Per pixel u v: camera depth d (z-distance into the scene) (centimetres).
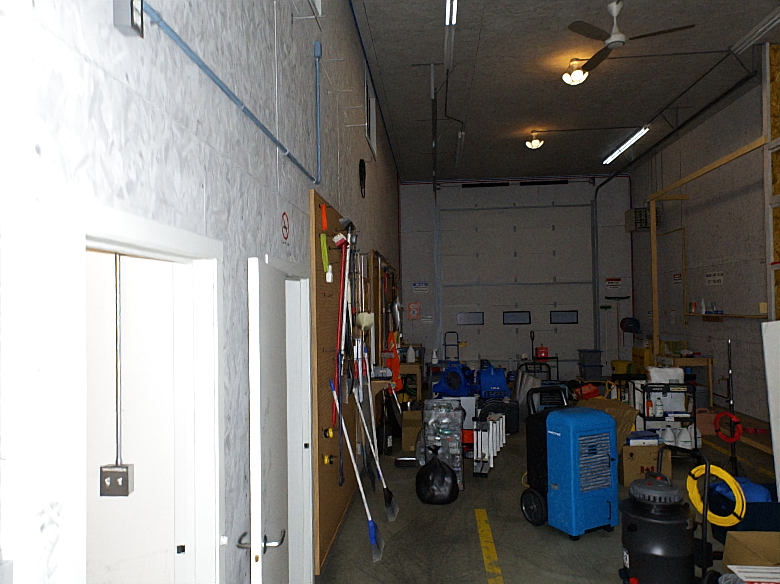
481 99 863.9
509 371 1301.3
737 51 698.3
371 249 728.3
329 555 425.7
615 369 1316.6
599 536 460.9
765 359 412.0
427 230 1409.2
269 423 224.7
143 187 162.8
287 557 276.3
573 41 681.1
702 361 979.9
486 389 868.4
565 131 1032.8
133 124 158.2
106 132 145.2
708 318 979.6
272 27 299.9
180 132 187.3
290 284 365.8
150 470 218.0
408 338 1408.4
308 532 362.1
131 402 219.1
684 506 364.6
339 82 513.8
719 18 636.3
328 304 424.8
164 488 217.4
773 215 702.6
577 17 624.9
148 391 218.6
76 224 130.0
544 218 1381.5
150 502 217.8
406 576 397.6
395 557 427.6
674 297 1129.5
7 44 119.7
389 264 995.5
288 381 364.8
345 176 536.9
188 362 210.3
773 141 684.4
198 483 210.5
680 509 361.1
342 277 429.4
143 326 219.2
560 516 459.7
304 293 364.9
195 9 202.4
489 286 1389.1
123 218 149.5
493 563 415.3
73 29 133.6
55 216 125.1
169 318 218.4
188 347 210.4
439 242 1400.6
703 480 602.1
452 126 990.2
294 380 364.5
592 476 461.1
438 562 418.2
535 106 899.3
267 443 219.0
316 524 374.5
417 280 1409.0
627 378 719.4
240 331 240.7
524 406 909.2
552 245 1379.0
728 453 707.3
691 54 725.6
